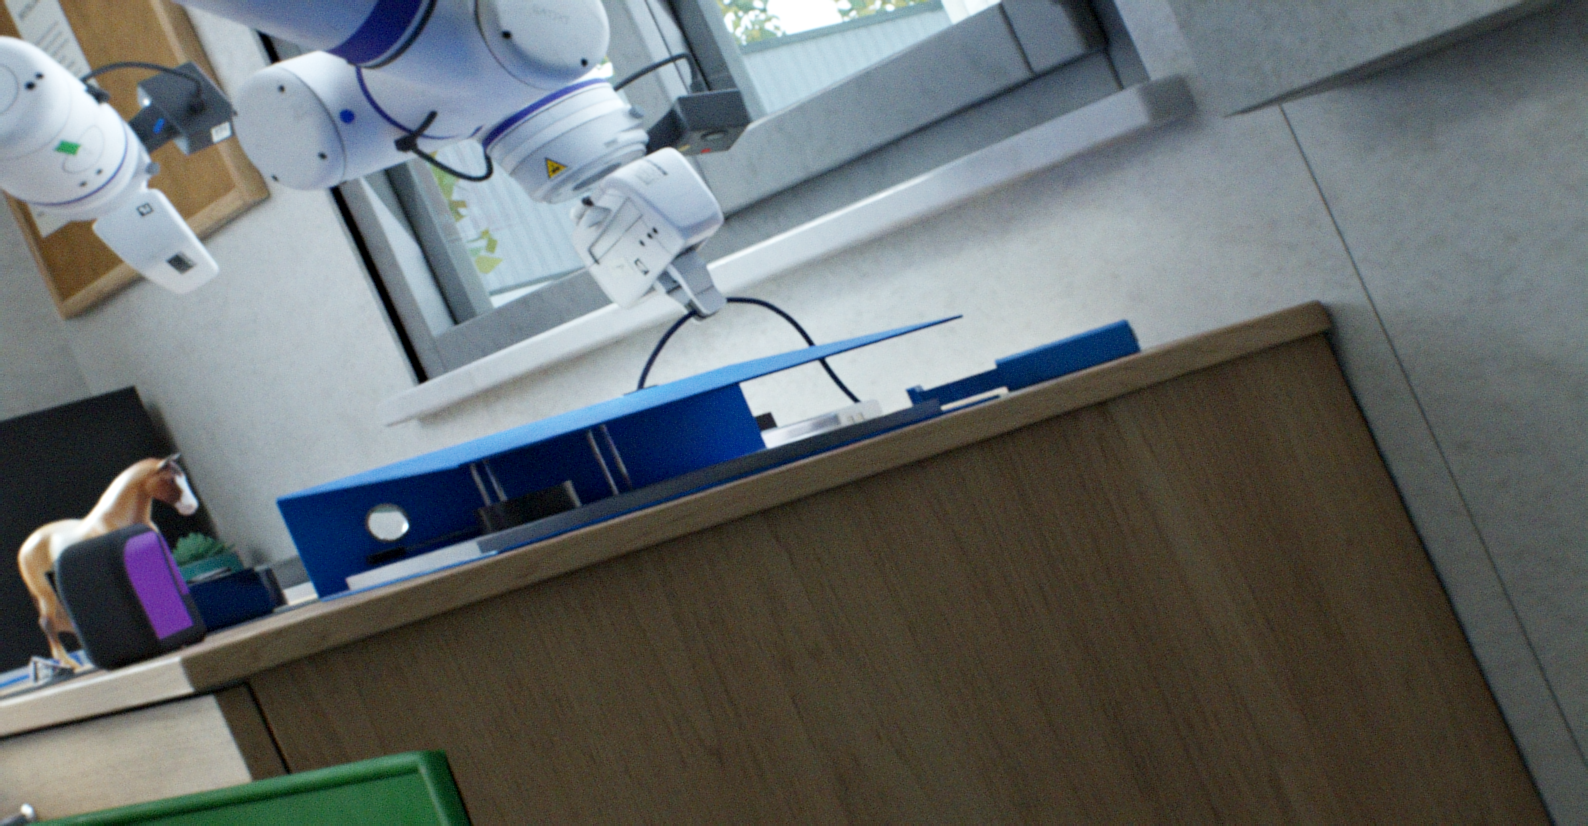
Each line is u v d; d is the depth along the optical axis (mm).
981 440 1735
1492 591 1825
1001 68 2012
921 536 1705
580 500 1955
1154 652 1756
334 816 1029
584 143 2112
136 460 3555
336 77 2013
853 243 2196
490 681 1577
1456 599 1854
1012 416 1733
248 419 3372
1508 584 1812
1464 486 1811
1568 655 1793
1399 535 1849
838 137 2199
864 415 2124
